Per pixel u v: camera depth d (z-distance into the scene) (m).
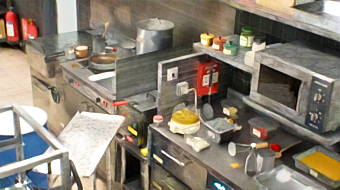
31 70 5.086
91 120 3.462
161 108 3.483
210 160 3.070
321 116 2.523
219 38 3.302
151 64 3.880
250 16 3.495
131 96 3.839
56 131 5.083
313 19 2.691
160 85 3.410
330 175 2.924
